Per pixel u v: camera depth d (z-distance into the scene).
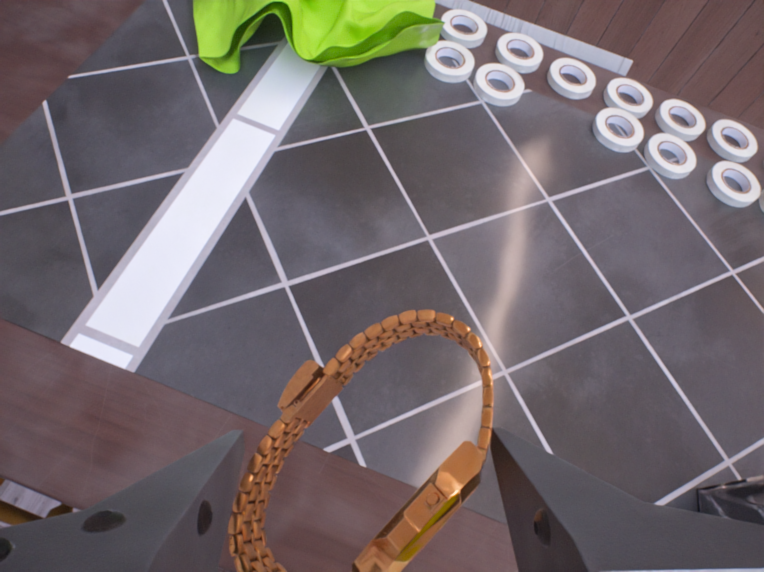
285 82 0.482
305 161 0.445
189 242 0.393
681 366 0.414
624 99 0.551
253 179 0.428
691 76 1.632
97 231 0.385
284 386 0.356
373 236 0.422
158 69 0.465
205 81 0.467
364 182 0.445
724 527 0.085
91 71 0.451
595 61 0.604
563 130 0.514
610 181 0.493
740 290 0.459
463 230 0.439
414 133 0.480
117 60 0.462
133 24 0.484
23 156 0.403
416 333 0.146
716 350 0.426
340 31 0.492
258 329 0.371
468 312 0.405
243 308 0.376
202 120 0.447
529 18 1.654
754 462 0.387
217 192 0.417
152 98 0.449
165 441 0.329
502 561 0.329
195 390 0.345
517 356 0.395
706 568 0.076
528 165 0.485
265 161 0.438
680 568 0.076
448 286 0.412
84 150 0.414
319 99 0.480
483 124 0.500
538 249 0.443
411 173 0.458
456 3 0.608
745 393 0.412
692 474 0.375
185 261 0.386
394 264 0.414
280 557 0.310
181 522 0.089
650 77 1.677
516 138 0.498
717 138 0.534
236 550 0.123
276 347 0.367
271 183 0.429
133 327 0.357
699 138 0.542
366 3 0.531
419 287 0.408
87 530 0.084
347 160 0.453
